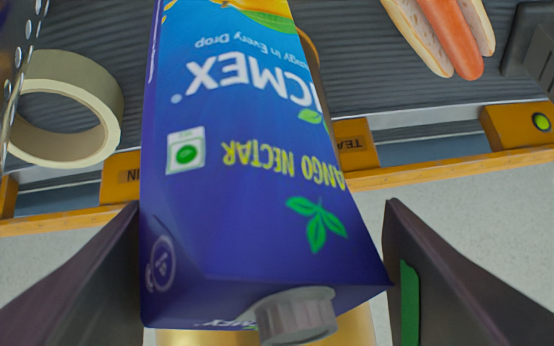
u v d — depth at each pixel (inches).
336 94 10.79
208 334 5.06
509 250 13.16
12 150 9.07
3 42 3.65
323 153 3.55
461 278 2.39
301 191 3.15
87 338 2.21
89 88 7.99
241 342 4.92
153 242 2.89
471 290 2.26
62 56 7.72
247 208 2.74
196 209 2.67
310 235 3.00
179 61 3.65
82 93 7.90
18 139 9.10
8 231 10.53
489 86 11.11
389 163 13.03
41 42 7.41
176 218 2.69
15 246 13.65
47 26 7.08
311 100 3.92
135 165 11.01
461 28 7.17
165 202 2.85
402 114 11.56
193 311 2.75
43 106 9.21
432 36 8.02
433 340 2.57
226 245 2.50
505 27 8.91
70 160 10.03
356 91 10.77
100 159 10.21
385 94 11.02
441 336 2.45
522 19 8.21
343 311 3.63
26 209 12.53
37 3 6.40
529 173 14.65
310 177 3.29
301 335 2.93
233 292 2.59
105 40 7.87
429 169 10.53
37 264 13.30
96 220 10.58
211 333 5.06
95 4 6.97
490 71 10.48
